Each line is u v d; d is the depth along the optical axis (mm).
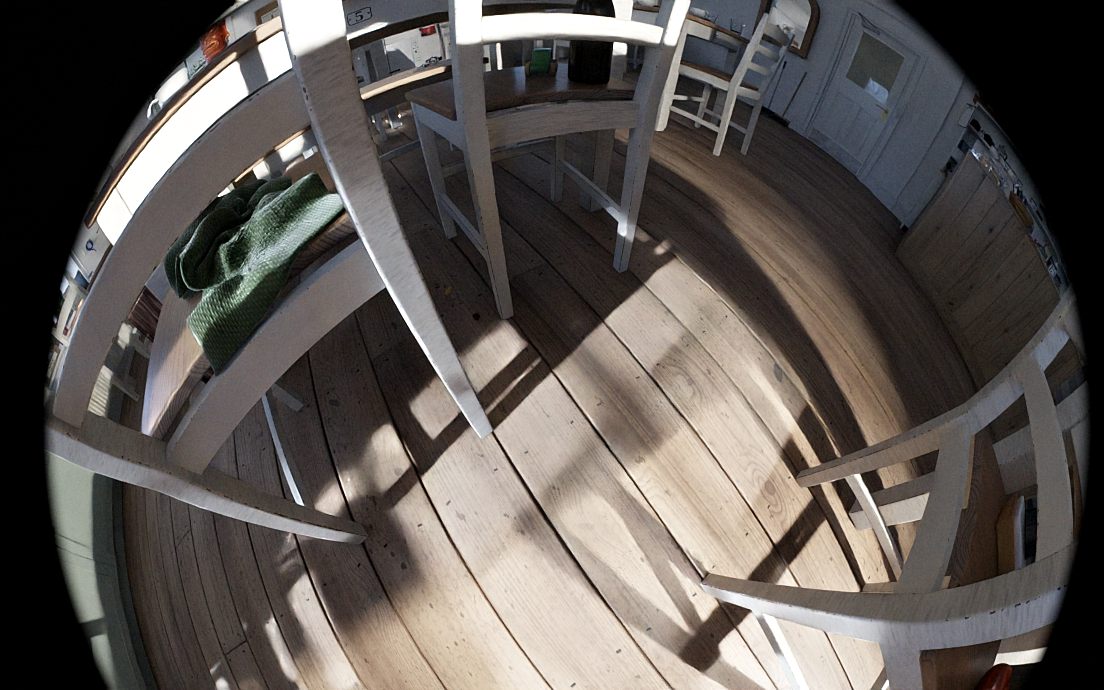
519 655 470
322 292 205
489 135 343
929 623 95
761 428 640
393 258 226
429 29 1234
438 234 820
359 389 630
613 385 656
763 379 686
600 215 871
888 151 1212
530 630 488
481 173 383
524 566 527
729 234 894
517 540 543
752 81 1934
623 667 468
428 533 537
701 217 915
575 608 505
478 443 602
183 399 142
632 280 768
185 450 148
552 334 694
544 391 646
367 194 161
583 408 636
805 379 697
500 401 634
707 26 624
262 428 582
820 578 520
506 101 318
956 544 519
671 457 608
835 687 415
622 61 428
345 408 613
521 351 677
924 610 109
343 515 533
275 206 162
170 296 180
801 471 599
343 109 94
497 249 529
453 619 485
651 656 475
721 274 807
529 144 663
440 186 644
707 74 832
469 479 576
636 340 700
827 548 544
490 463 589
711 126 1071
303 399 616
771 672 451
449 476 576
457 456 590
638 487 590
